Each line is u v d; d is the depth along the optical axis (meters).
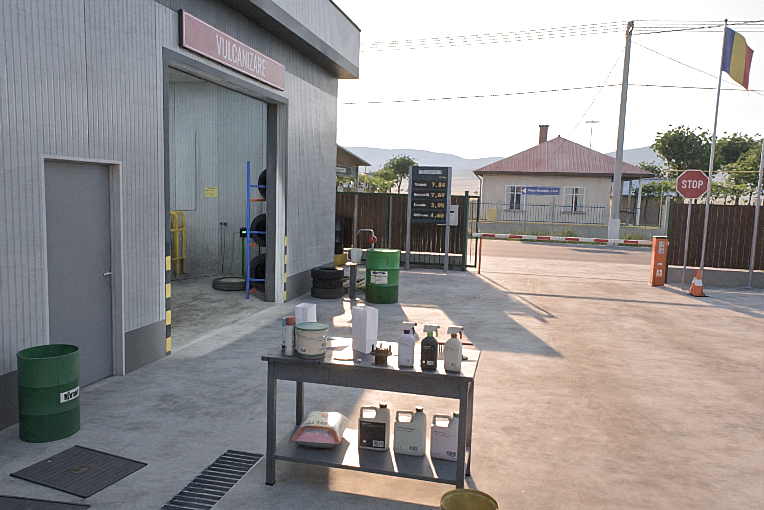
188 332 7.607
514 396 5.557
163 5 6.149
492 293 11.313
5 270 4.453
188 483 3.766
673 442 4.639
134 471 3.895
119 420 4.733
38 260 4.745
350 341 4.051
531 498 3.705
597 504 3.664
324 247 11.566
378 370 3.486
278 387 5.605
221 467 4.032
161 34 6.143
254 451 4.238
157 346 6.355
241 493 3.657
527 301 10.572
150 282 6.176
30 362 4.237
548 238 13.612
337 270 10.215
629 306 10.401
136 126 5.825
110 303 5.757
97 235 5.531
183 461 4.059
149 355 6.227
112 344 5.813
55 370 4.290
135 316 5.968
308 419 3.947
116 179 5.637
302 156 10.165
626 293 11.817
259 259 10.129
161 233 6.315
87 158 5.205
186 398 5.253
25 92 4.545
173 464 4.013
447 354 3.457
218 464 4.035
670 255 13.548
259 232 9.825
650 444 4.585
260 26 8.339
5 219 4.429
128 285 5.834
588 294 11.548
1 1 4.315
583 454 4.361
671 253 13.539
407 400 5.358
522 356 6.945
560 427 4.852
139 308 6.023
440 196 13.976
